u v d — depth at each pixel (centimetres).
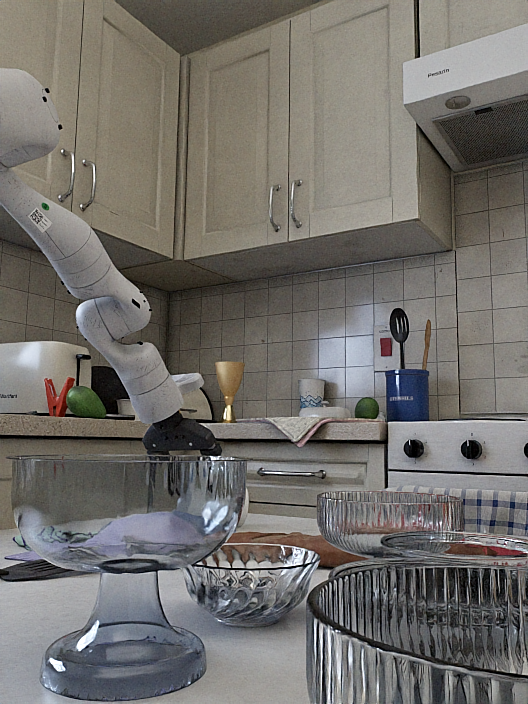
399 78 171.8
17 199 72.9
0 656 41.4
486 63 144.8
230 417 161.5
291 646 44.2
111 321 89.1
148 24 242.5
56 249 78.0
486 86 146.2
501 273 181.3
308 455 142.9
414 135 167.3
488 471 120.1
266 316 222.5
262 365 220.7
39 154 68.7
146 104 197.2
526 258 178.2
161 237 199.2
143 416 95.9
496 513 111.6
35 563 69.3
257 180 193.4
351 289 206.1
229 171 199.5
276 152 190.6
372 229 172.7
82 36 175.9
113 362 91.6
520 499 110.0
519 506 109.9
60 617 50.6
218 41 252.2
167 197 202.9
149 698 35.0
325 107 183.4
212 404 230.1
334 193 178.2
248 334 225.6
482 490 114.2
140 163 193.2
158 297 243.0
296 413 211.1
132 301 88.2
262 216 191.1
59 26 169.2
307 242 184.7
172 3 230.7
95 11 180.7
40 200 75.8
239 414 223.3
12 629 47.3
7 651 42.4
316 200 181.7
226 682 37.5
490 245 184.0
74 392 137.0
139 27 196.5
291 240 183.7
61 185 166.1
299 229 182.7
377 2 178.5
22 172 156.1
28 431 117.7
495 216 184.3
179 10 234.4
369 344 200.3
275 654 42.5
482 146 174.2
